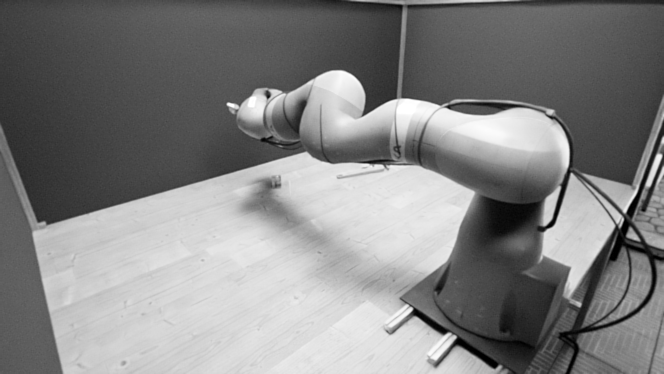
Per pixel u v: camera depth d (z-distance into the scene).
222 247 1.049
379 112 0.749
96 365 0.675
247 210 1.261
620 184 1.488
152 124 1.291
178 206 1.285
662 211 3.088
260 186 1.450
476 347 0.694
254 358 0.697
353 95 0.813
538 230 0.686
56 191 1.145
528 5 1.574
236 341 0.735
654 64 1.314
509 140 0.574
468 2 1.766
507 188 0.581
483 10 1.724
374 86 2.060
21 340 0.419
